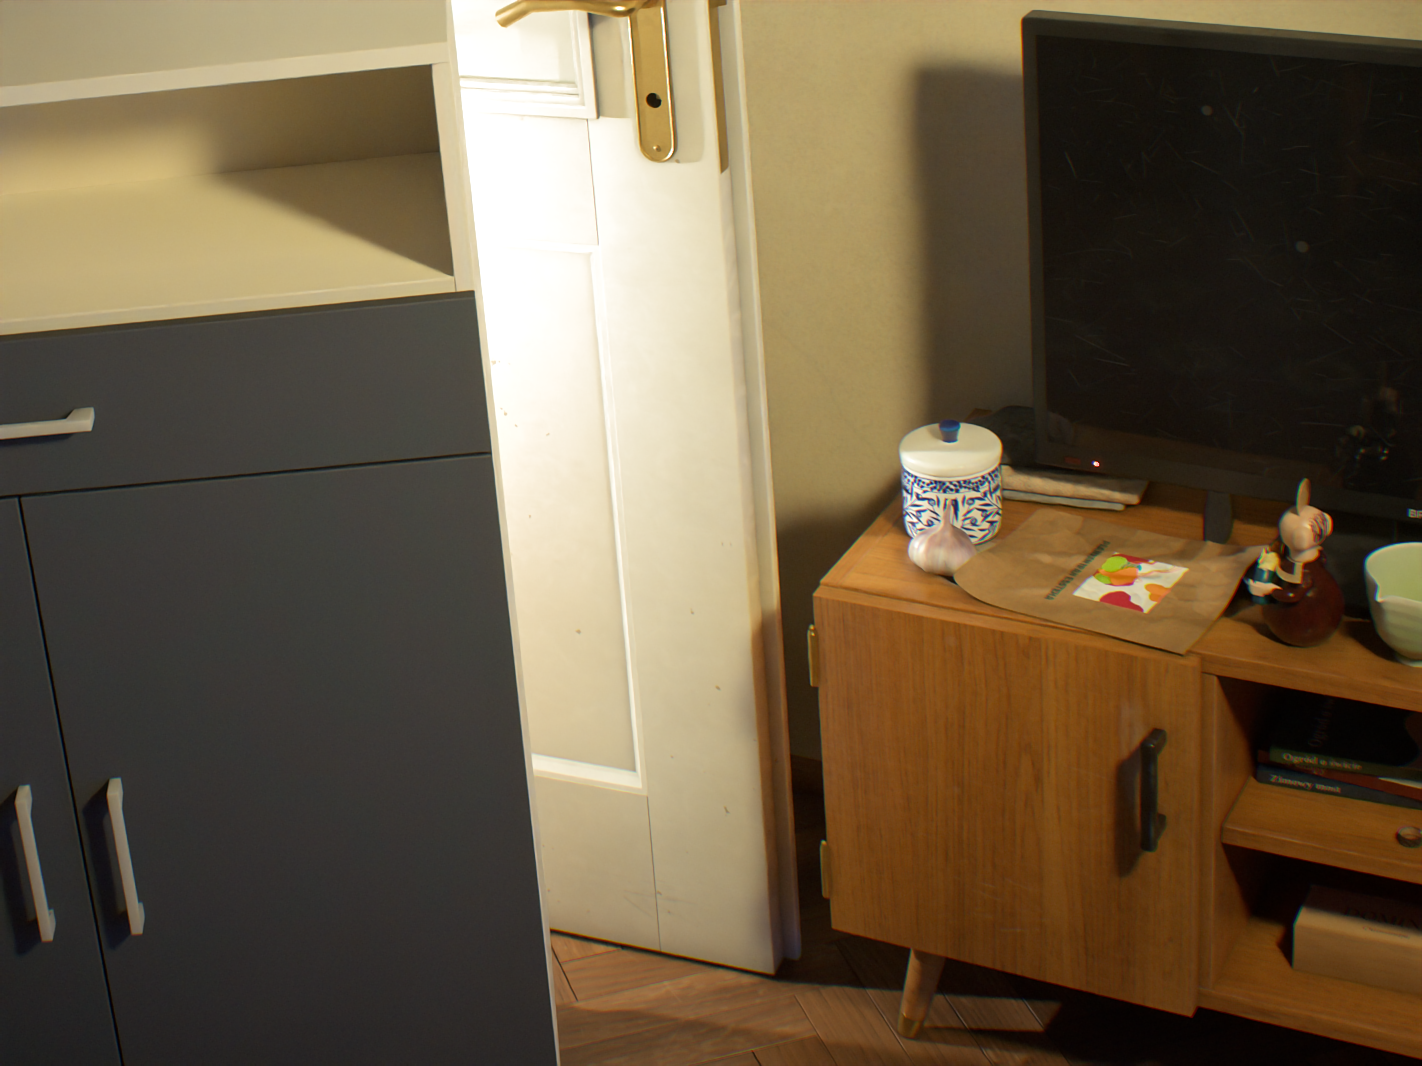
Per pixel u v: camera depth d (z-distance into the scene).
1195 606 2.345
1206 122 2.304
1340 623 2.292
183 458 2.171
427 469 2.170
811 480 2.926
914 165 2.727
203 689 2.242
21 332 2.156
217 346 2.137
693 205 2.474
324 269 2.180
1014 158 2.665
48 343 2.138
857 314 2.823
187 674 2.238
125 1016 2.356
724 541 2.586
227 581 2.208
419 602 2.211
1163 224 2.358
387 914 2.315
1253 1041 2.567
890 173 2.745
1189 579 2.388
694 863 2.740
